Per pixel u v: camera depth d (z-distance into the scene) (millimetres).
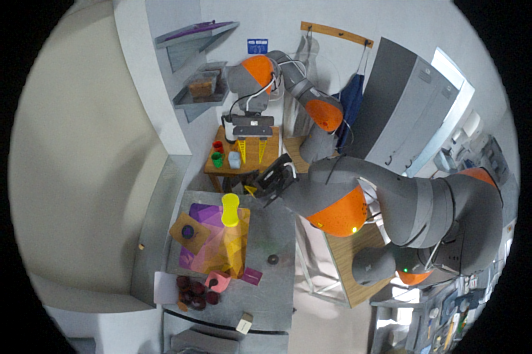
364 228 839
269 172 418
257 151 1360
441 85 458
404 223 190
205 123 1235
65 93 188
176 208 877
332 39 806
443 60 1270
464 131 939
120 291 470
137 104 670
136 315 357
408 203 190
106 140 495
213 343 408
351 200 274
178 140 943
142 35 369
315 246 1623
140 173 789
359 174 254
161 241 729
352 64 936
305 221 1786
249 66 439
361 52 829
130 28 314
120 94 518
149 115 764
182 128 884
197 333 471
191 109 864
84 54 197
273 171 424
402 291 1157
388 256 506
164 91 644
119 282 488
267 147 1387
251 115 511
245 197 953
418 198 181
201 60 929
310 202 314
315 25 727
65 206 259
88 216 387
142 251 681
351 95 1099
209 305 607
